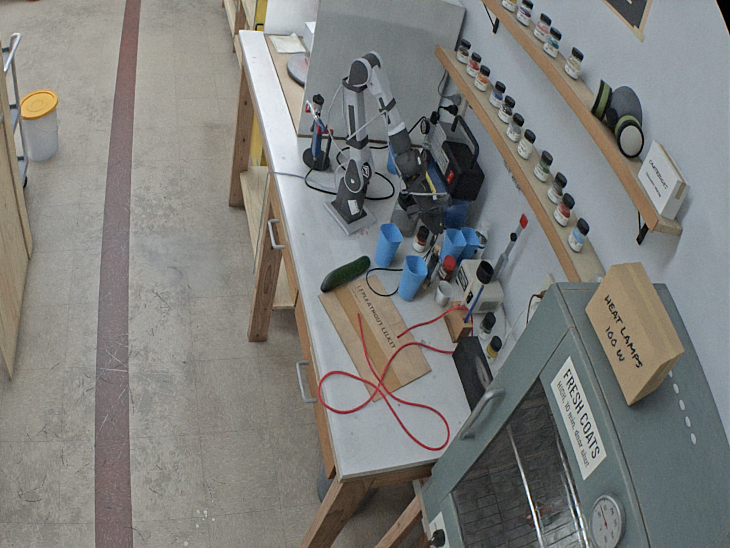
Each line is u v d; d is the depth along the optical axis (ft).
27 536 5.850
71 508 6.152
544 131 3.909
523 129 4.227
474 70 4.521
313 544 4.849
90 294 7.990
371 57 4.151
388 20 4.859
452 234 4.847
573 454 2.102
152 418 6.994
